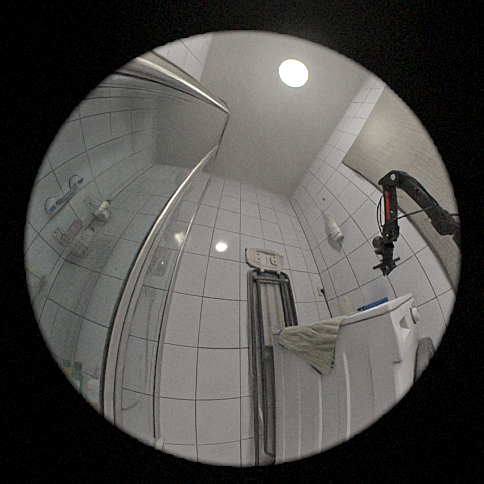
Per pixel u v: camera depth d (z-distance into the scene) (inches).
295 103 30.53
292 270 37.18
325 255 39.56
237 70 21.38
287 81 23.20
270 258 36.34
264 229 43.88
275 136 42.67
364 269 25.39
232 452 6.60
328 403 6.73
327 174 41.79
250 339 21.13
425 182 9.78
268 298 28.54
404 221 16.25
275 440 8.33
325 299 33.34
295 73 19.71
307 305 31.42
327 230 40.32
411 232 14.64
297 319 25.60
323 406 6.93
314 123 35.86
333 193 38.80
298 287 34.07
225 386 15.54
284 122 37.48
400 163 14.54
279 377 15.02
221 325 22.36
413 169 11.77
